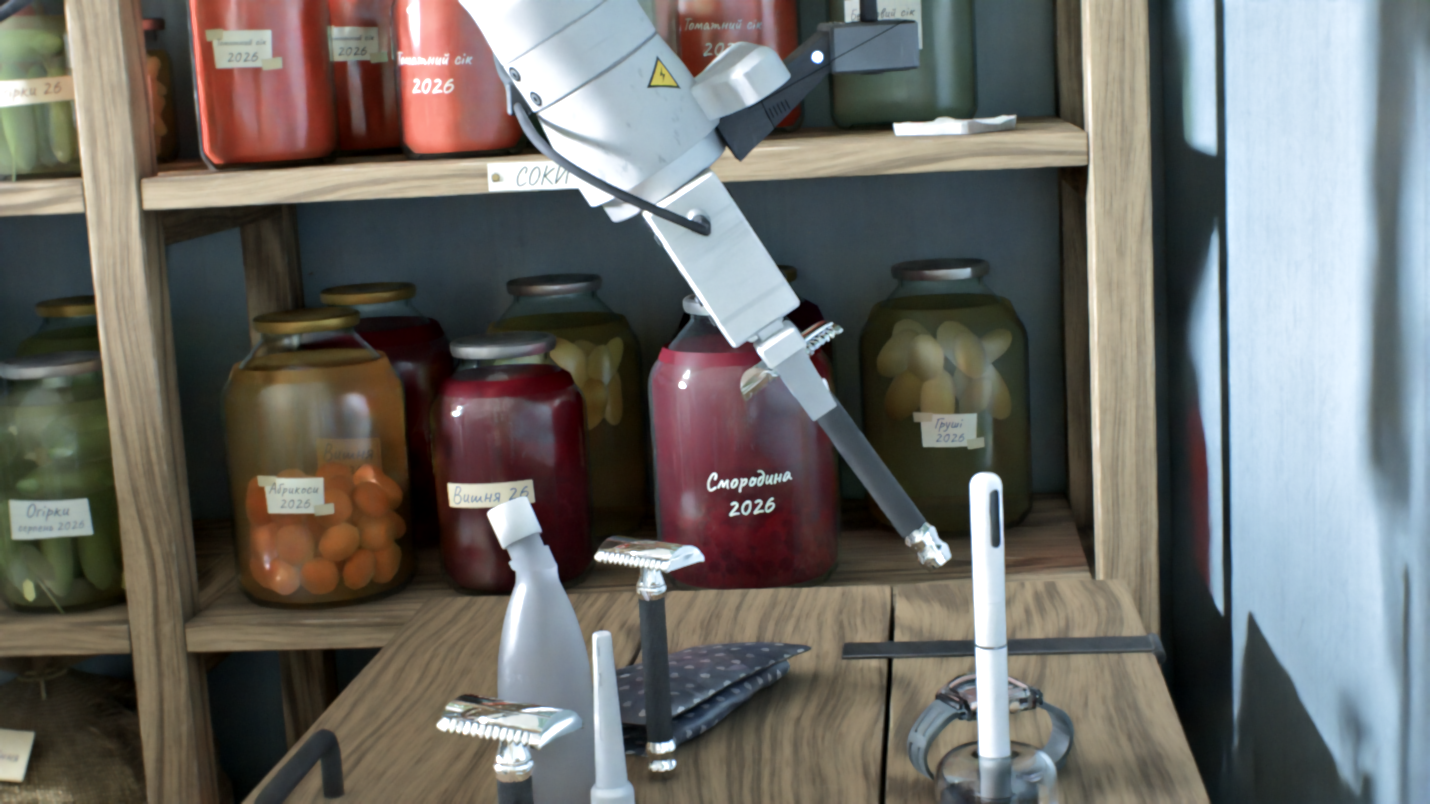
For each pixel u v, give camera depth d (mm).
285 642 1667
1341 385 1137
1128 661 1300
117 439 1650
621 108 949
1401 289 982
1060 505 1927
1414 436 966
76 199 1621
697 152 967
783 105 982
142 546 1663
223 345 2075
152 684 1682
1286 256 1299
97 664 2146
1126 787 1081
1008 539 1806
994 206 1977
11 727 1831
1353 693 1135
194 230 1731
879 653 1337
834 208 1993
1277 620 1387
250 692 2135
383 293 1871
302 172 1600
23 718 1840
